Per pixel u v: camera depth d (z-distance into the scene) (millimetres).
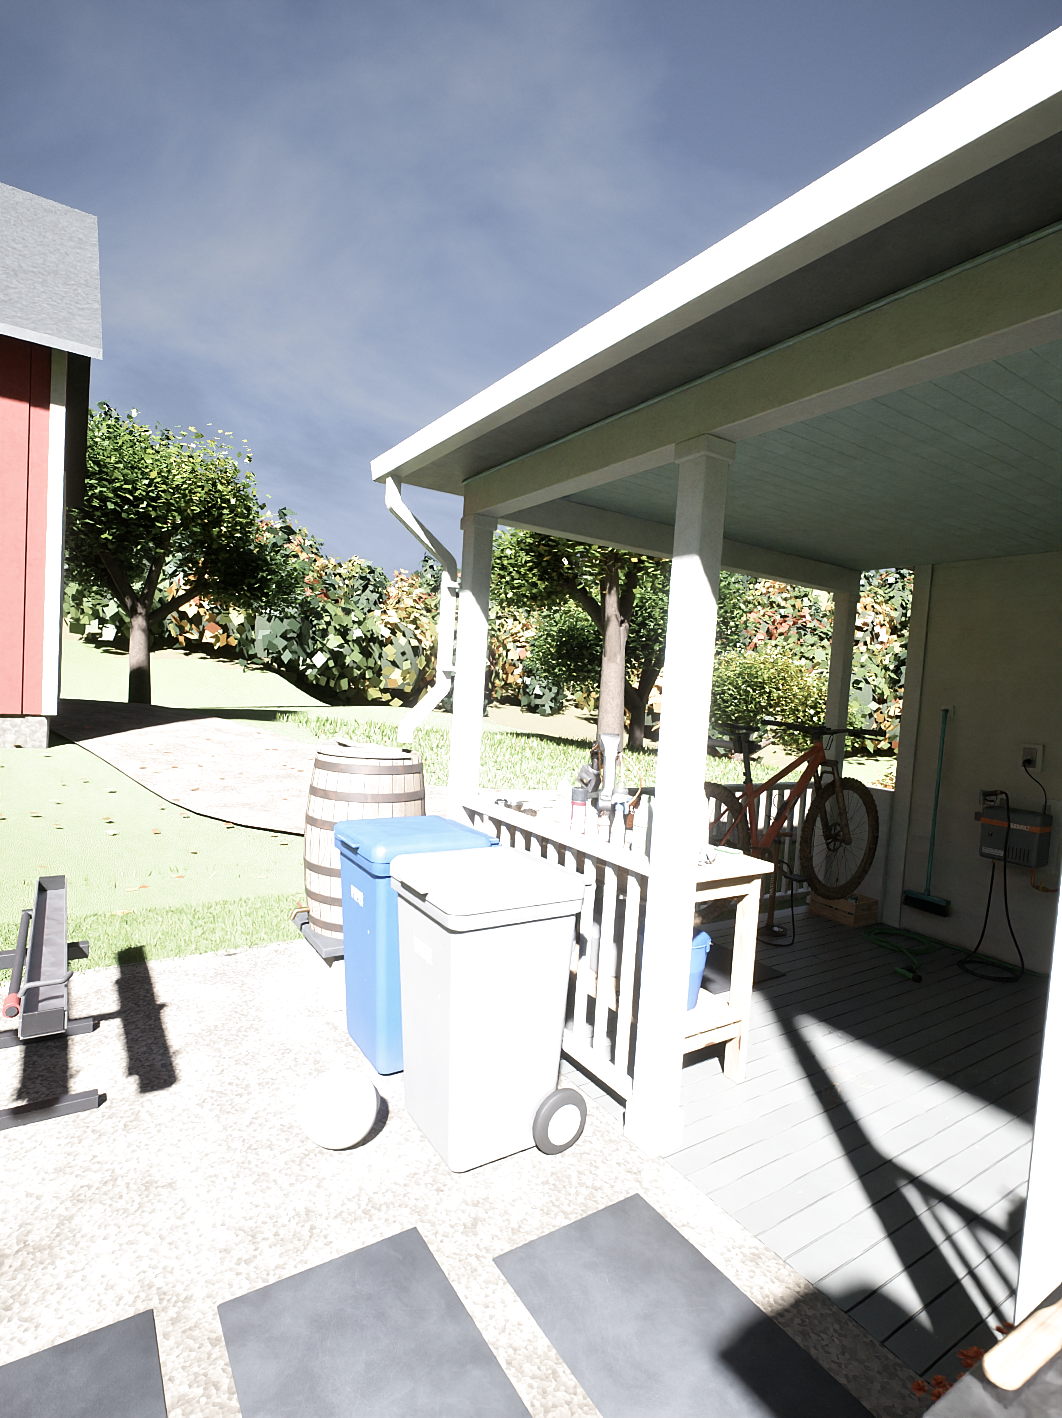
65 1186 1952
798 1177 2177
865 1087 2714
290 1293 1658
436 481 3427
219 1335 1548
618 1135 2329
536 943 2115
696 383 2136
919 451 2584
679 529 2195
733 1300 1716
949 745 4474
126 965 3378
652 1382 1499
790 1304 1720
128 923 3923
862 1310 1714
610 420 2478
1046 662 4035
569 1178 2111
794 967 3888
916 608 4647
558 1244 1854
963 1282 1817
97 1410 1374
